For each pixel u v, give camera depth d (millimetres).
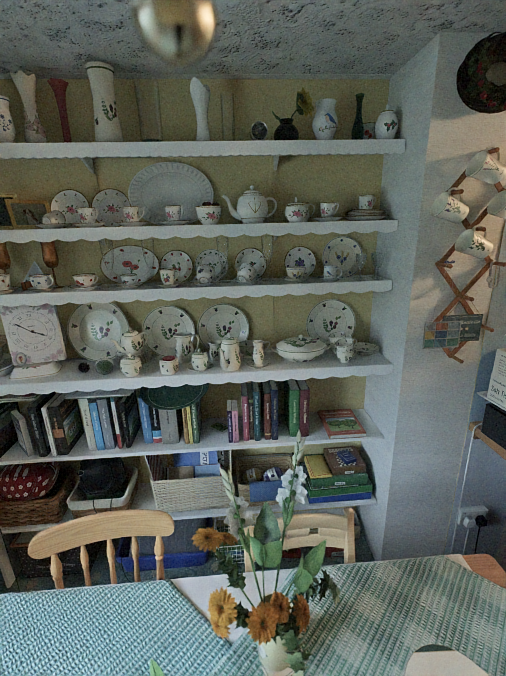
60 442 1640
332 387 1966
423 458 1688
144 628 952
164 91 1474
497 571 1089
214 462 1951
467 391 1591
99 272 1680
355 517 2159
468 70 1100
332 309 1819
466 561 1124
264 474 1947
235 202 1630
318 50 1260
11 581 1873
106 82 1302
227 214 1643
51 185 1550
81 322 1734
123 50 1224
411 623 950
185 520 2018
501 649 887
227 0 968
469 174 1265
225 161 1574
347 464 1872
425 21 1095
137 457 1996
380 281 1572
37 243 1619
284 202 1646
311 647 901
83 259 1656
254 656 882
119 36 1135
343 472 1857
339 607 994
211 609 734
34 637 937
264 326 1826
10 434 1734
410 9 1031
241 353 1792
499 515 1834
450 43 1169
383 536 1825
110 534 1196
